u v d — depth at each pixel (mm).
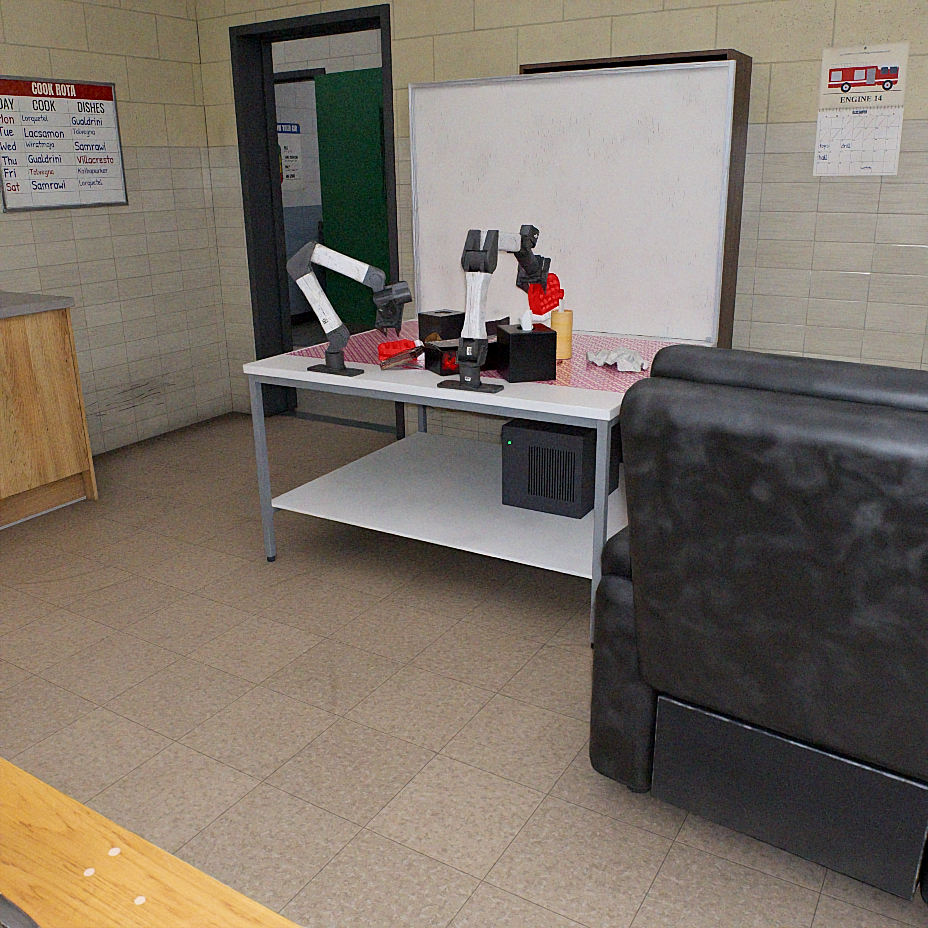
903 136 3103
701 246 3212
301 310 8470
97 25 4160
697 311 3287
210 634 2737
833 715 1537
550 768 2093
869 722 1498
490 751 2160
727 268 3403
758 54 3279
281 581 3091
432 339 3066
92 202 4285
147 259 4636
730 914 1660
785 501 1380
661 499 1525
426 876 1772
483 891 1731
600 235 3400
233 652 2631
